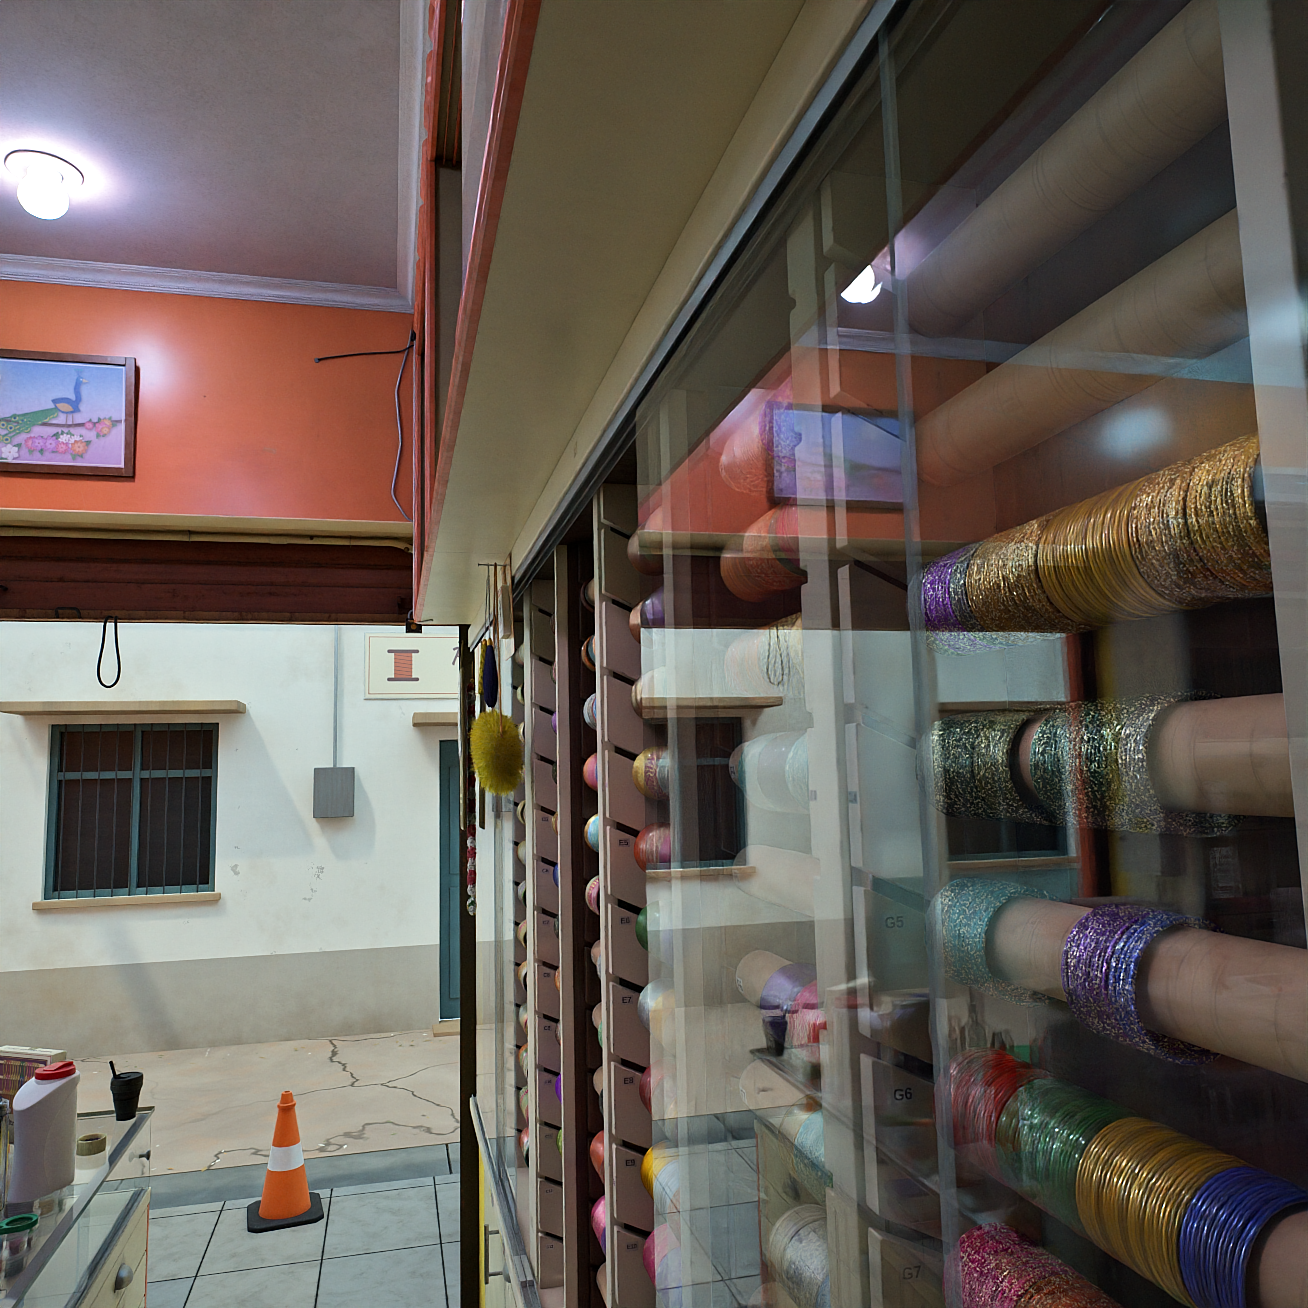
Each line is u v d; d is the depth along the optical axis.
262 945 7.225
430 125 1.990
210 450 2.944
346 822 7.458
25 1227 2.045
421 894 7.526
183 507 2.908
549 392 1.195
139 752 7.232
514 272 0.905
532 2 0.588
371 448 3.057
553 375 1.144
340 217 2.671
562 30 0.611
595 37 0.617
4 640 7.054
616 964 1.293
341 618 3.273
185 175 2.468
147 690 7.237
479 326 1.014
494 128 0.713
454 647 7.783
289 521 3.000
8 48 2.028
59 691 7.100
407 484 3.070
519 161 0.741
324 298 3.054
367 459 3.050
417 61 2.063
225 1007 7.121
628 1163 1.267
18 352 2.815
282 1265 3.890
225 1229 4.212
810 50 0.582
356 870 7.436
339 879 7.400
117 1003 6.962
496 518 1.784
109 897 7.045
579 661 1.713
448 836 7.738
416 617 2.915
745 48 0.630
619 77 0.653
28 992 6.841
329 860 7.399
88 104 2.201
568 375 1.145
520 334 1.034
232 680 7.382
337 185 2.525
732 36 0.619
